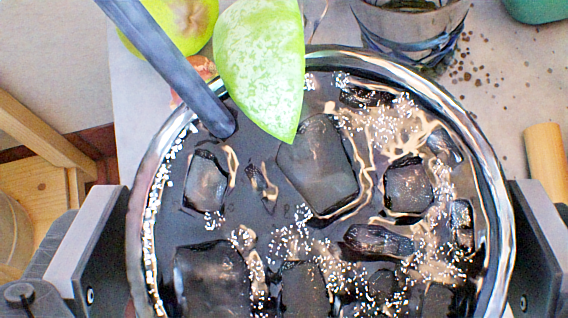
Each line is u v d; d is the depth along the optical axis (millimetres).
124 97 535
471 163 130
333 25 525
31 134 1237
